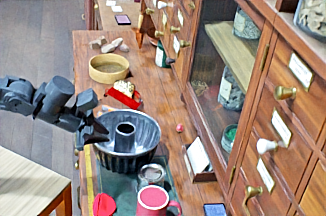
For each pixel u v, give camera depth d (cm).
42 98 98.5
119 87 160.9
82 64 180.3
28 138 272.5
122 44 198.7
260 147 72.3
